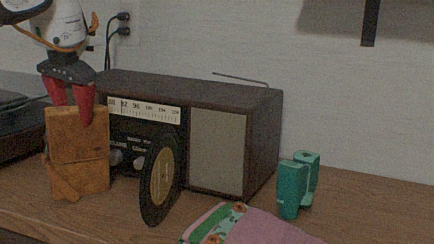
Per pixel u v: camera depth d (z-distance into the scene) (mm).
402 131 1009
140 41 1245
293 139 1122
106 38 1172
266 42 1094
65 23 732
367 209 869
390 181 1005
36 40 746
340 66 1033
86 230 760
